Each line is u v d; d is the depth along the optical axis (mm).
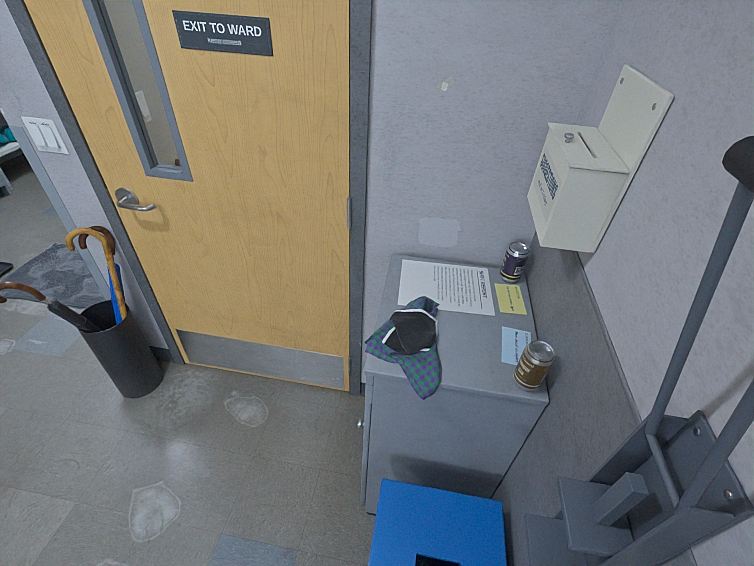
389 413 1057
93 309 1721
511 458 1100
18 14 1061
